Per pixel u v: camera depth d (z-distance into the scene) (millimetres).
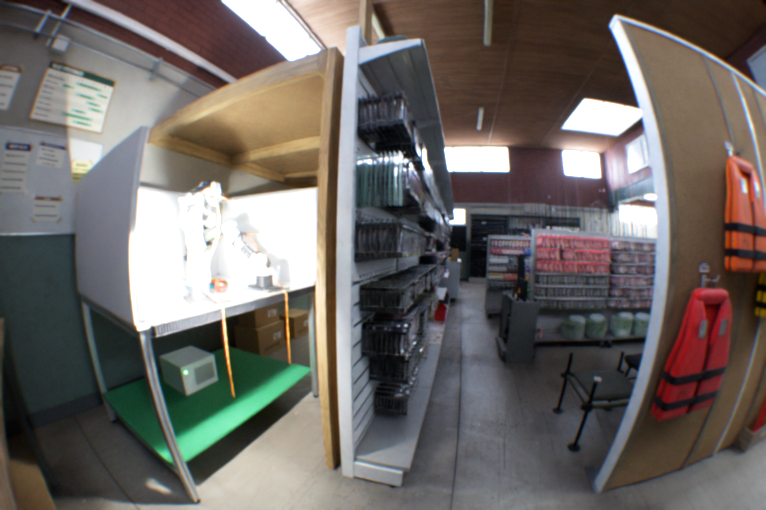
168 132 1435
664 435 582
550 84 4327
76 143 934
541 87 4535
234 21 1994
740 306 434
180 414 1063
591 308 2499
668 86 529
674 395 513
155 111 1508
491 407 1659
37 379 654
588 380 1243
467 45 3691
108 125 1147
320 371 1088
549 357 2403
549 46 3179
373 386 1375
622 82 3318
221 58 2010
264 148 2251
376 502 904
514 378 2057
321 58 1021
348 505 880
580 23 2367
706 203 524
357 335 1126
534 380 1970
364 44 1054
